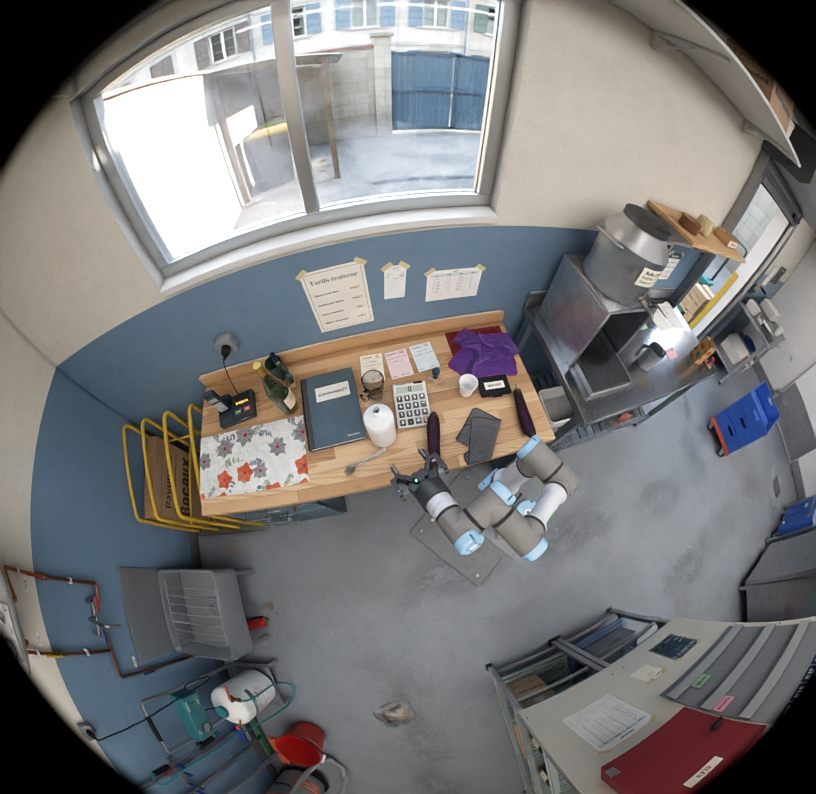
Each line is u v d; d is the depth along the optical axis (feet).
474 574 4.904
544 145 1.873
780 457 5.731
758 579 3.171
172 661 2.311
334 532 5.237
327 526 5.282
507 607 4.624
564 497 2.038
